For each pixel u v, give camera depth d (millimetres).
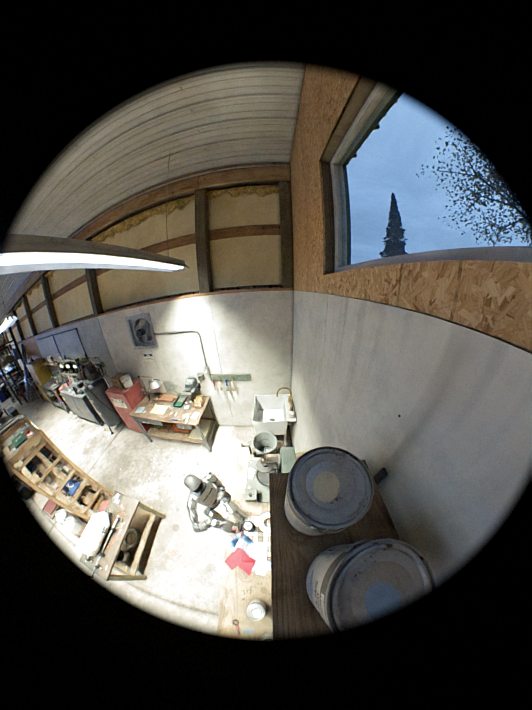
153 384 2109
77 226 990
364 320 452
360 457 435
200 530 595
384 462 310
